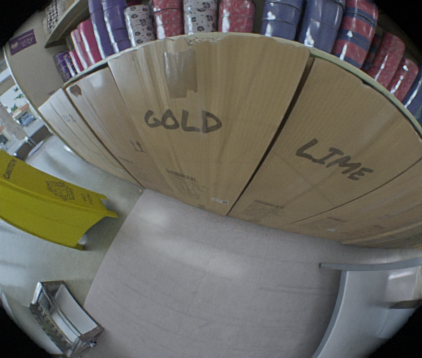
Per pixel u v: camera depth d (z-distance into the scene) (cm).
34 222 21.4
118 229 61.8
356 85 6.0
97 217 53.1
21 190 15.2
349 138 11.2
